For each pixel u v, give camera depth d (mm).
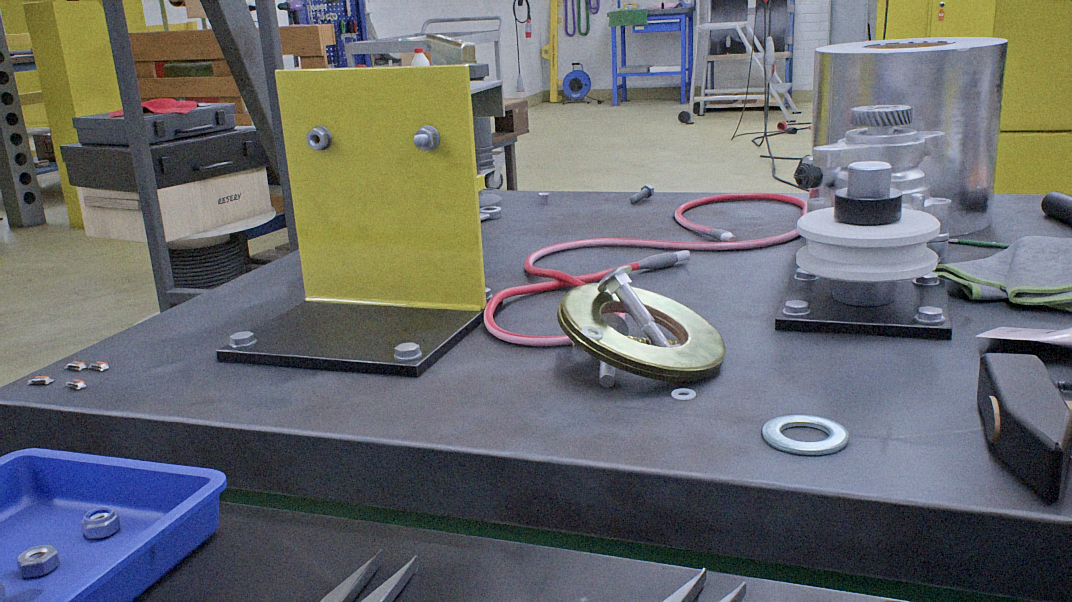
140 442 553
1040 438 404
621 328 593
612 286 581
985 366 478
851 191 616
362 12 8122
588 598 358
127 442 556
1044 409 425
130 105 2770
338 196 676
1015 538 401
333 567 388
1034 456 407
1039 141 2874
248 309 724
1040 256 658
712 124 7856
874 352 570
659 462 455
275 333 642
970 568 411
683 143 7039
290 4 6022
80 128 3225
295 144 675
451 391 551
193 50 5157
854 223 611
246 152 3399
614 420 501
